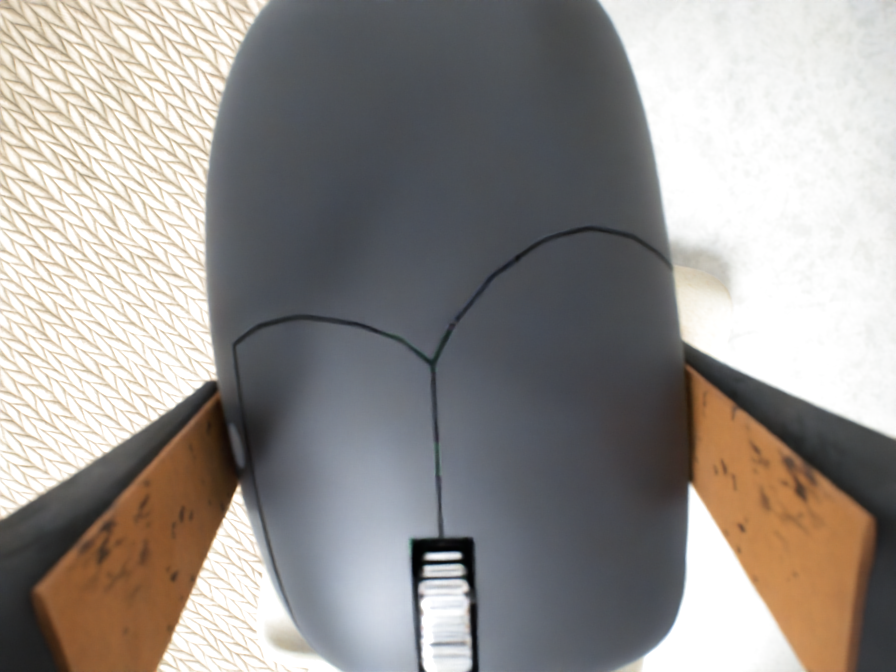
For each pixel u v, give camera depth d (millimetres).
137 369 283
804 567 73
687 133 299
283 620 294
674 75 295
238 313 95
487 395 89
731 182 304
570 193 86
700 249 307
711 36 294
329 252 88
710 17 293
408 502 93
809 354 320
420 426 90
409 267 86
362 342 88
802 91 302
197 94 271
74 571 67
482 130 85
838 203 311
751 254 310
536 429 90
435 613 95
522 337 87
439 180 85
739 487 88
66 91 265
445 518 93
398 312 87
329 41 90
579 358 89
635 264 90
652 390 93
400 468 92
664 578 102
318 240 88
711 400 95
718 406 93
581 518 94
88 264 275
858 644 65
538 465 91
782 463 76
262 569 302
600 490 94
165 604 86
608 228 88
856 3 299
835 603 67
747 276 311
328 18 91
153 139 271
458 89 86
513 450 91
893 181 313
